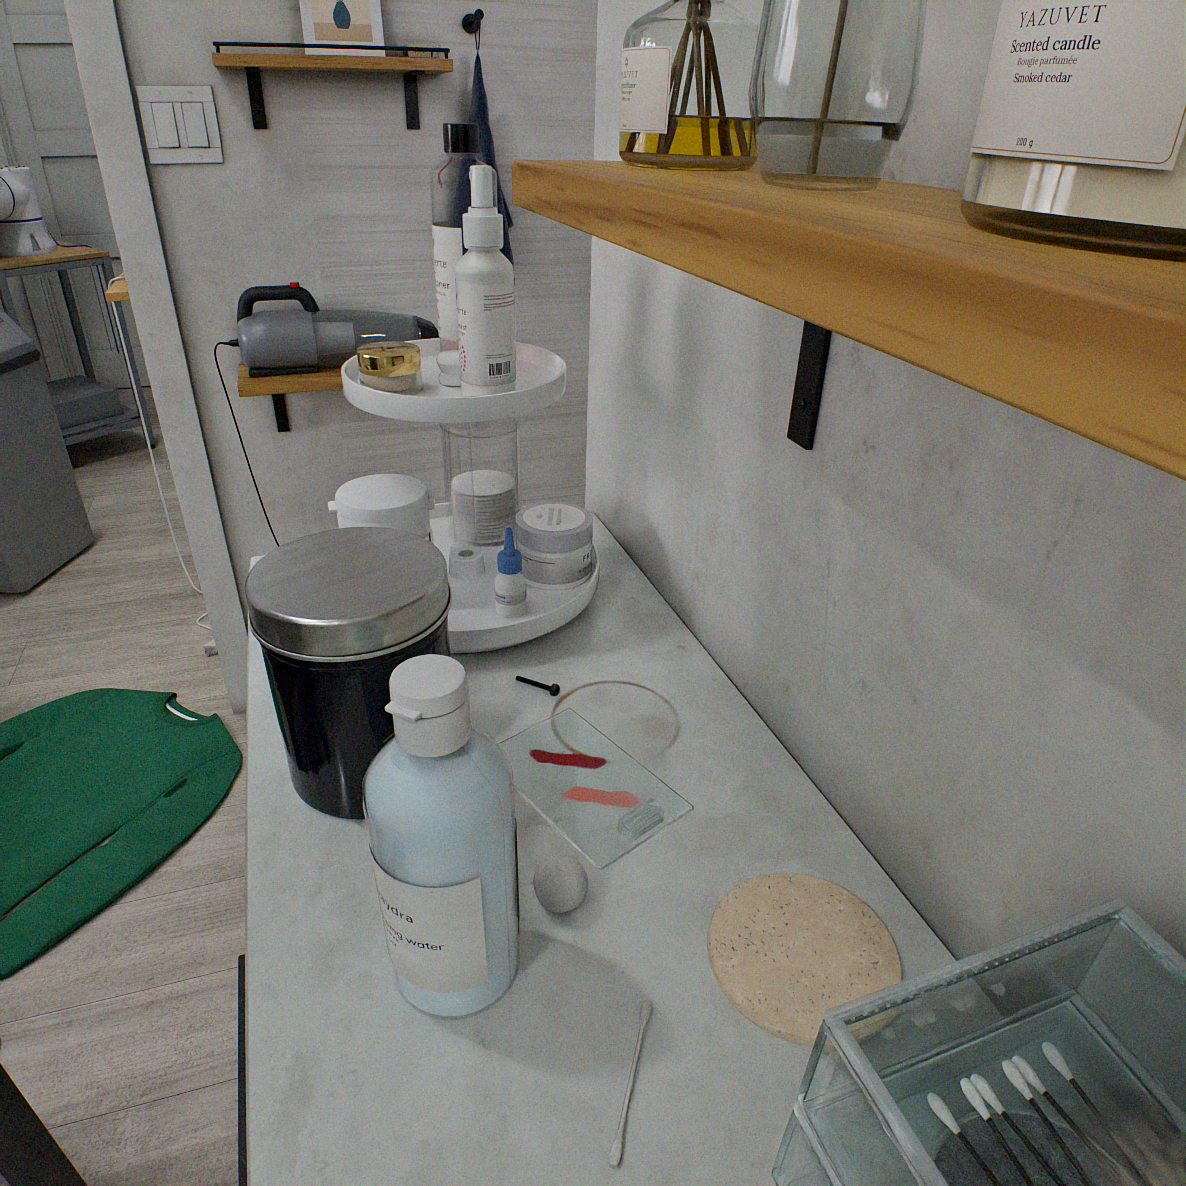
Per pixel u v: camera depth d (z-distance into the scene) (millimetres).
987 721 360
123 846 1477
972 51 309
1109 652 295
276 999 373
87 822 1534
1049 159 164
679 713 563
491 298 513
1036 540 320
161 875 1459
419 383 595
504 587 608
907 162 352
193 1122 1096
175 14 1216
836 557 451
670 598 686
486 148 1393
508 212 1527
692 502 617
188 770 1666
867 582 428
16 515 2201
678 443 624
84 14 1167
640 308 652
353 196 1431
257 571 437
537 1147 322
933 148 337
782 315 464
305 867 440
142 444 3297
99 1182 1023
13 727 1747
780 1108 337
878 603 422
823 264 185
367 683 421
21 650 2041
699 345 567
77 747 1715
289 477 1646
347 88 1345
